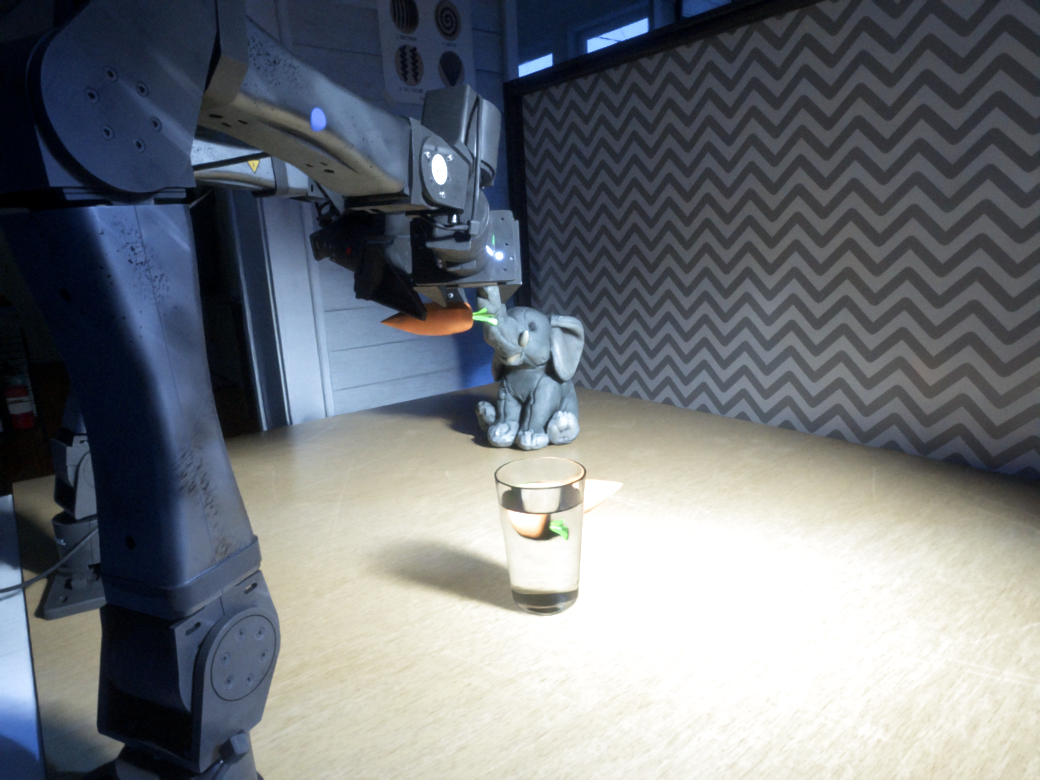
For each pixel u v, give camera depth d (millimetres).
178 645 315
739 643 523
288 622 583
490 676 498
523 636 546
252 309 1681
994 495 778
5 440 4054
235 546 340
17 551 761
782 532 710
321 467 993
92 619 603
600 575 638
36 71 241
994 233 806
